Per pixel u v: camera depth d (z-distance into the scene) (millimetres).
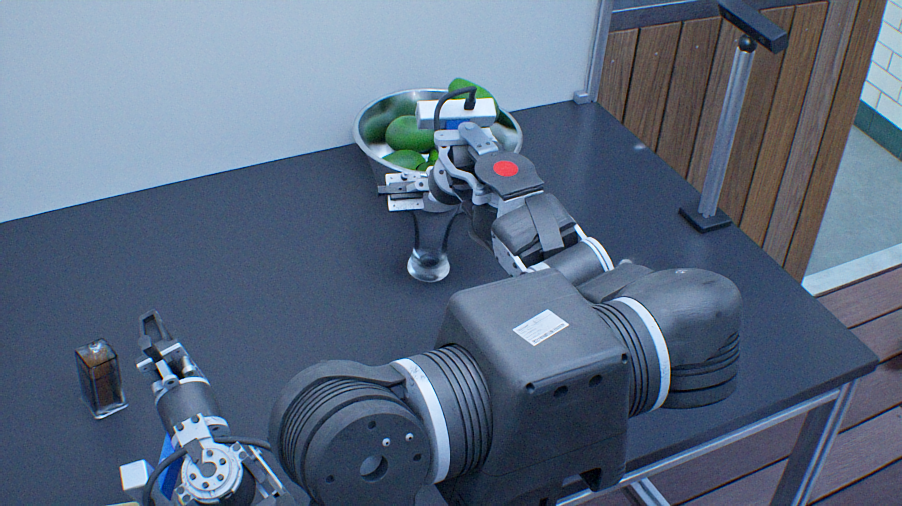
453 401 835
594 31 1921
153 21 1527
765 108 2359
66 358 1383
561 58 1930
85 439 1281
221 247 1588
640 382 902
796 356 1506
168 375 1025
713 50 2178
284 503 968
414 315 1510
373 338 1467
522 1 1818
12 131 1513
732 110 1610
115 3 1482
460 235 1657
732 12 1546
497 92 1907
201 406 1028
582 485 1316
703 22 2120
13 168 1548
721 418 1402
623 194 1777
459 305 878
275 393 1373
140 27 1522
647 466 1396
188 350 1418
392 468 818
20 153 1540
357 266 1581
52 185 1597
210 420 1022
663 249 1673
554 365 829
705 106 2262
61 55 1486
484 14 1798
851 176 3458
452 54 1815
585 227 1699
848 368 1495
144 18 1517
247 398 1362
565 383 828
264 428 1326
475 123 1346
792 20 2244
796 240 2709
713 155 1672
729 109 1614
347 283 1550
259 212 1660
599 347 848
